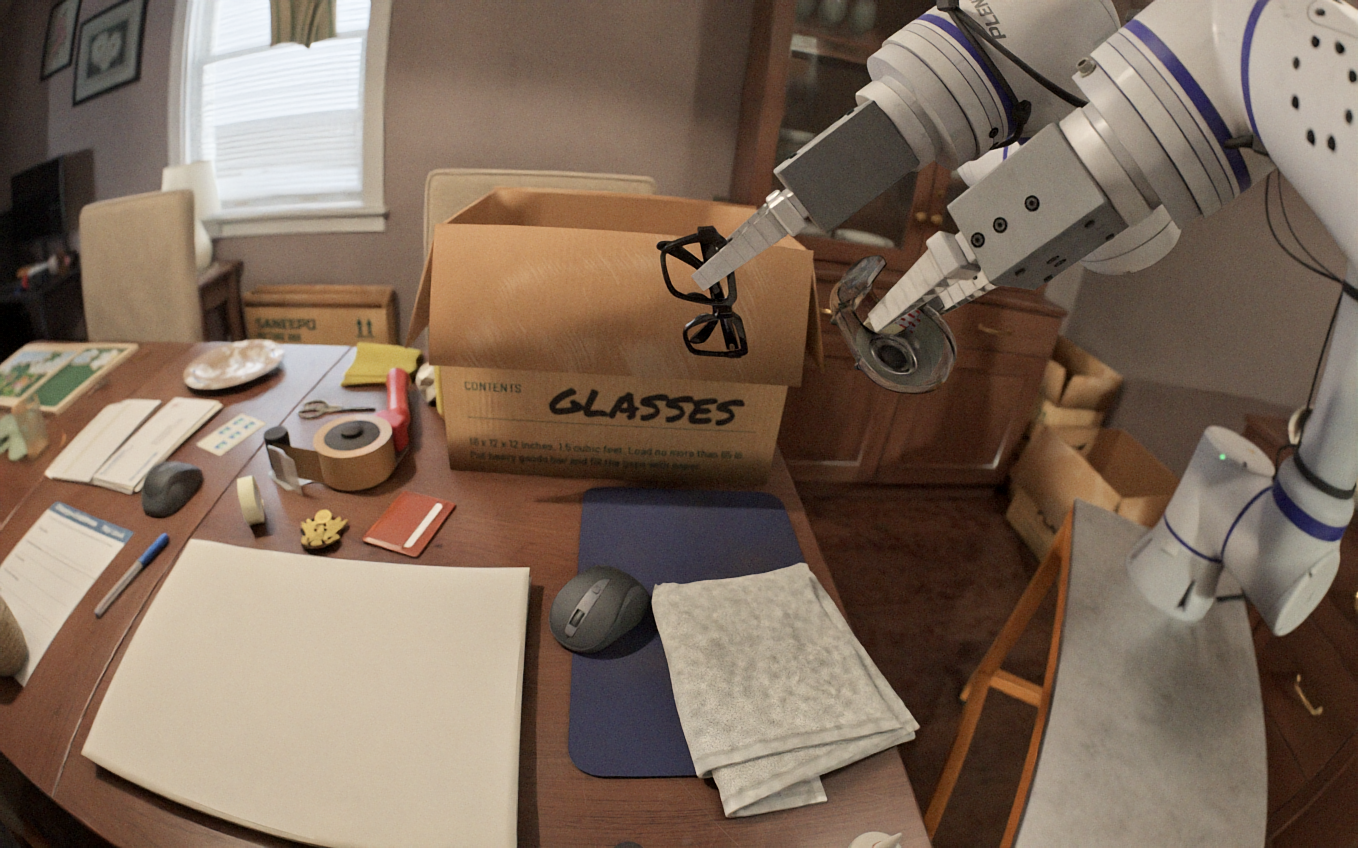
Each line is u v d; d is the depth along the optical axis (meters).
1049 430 1.838
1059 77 0.276
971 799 1.032
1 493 0.426
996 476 2.090
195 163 1.575
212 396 0.777
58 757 0.211
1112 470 1.964
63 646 0.312
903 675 1.373
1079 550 0.861
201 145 1.612
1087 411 1.958
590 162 1.875
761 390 0.697
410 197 1.854
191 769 0.275
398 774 0.338
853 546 1.839
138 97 1.421
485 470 0.715
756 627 0.500
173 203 0.916
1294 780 0.581
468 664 0.442
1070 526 0.967
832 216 0.341
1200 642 0.646
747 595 0.535
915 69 0.293
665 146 1.873
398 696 0.399
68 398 0.660
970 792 1.050
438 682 0.420
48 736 0.220
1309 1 0.067
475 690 0.420
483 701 0.413
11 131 1.186
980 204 0.265
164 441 0.633
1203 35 0.139
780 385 0.644
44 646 0.295
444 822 0.313
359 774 0.329
